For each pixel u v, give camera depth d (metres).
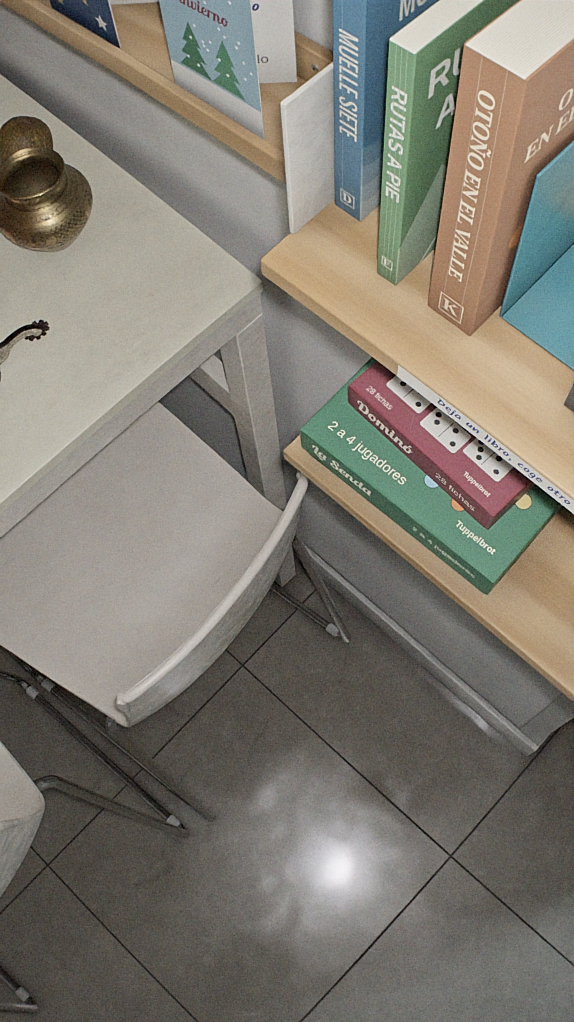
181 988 1.802
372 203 0.618
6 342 1.029
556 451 0.554
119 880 1.888
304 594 2.092
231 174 1.028
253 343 1.176
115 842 1.917
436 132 0.496
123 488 1.421
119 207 1.129
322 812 1.917
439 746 1.952
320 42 0.736
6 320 1.078
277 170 0.735
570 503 0.549
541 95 0.409
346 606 2.076
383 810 1.911
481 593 0.833
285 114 0.519
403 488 0.820
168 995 1.798
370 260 0.612
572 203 0.543
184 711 2.012
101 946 1.840
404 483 0.821
